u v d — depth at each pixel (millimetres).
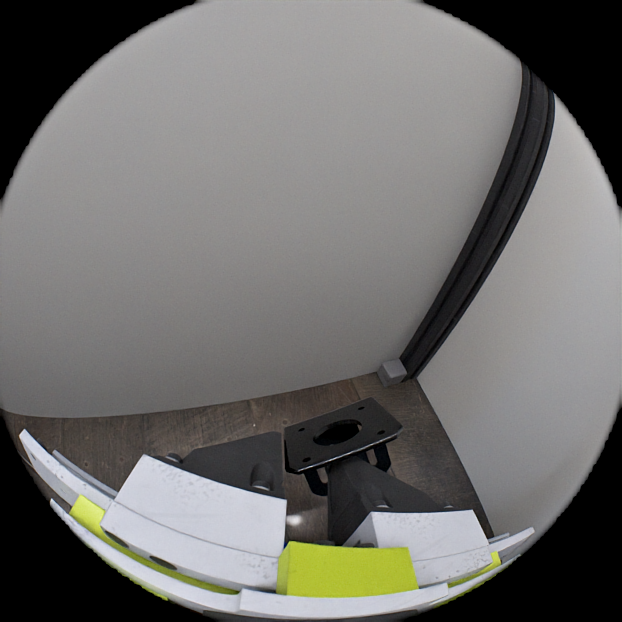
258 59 106
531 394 221
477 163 194
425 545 57
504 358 257
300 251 211
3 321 138
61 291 157
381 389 390
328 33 101
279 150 150
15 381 186
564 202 163
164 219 157
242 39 94
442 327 313
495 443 264
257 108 128
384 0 79
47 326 169
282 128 141
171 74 96
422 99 144
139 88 94
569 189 153
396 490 90
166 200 149
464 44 107
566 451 163
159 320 212
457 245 263
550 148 156
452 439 337
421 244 246
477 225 242
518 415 235
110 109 95
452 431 337
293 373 336
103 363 223
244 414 335
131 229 152
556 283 189
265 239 193
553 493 160
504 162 192
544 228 192
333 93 132
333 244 216
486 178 208
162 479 59
